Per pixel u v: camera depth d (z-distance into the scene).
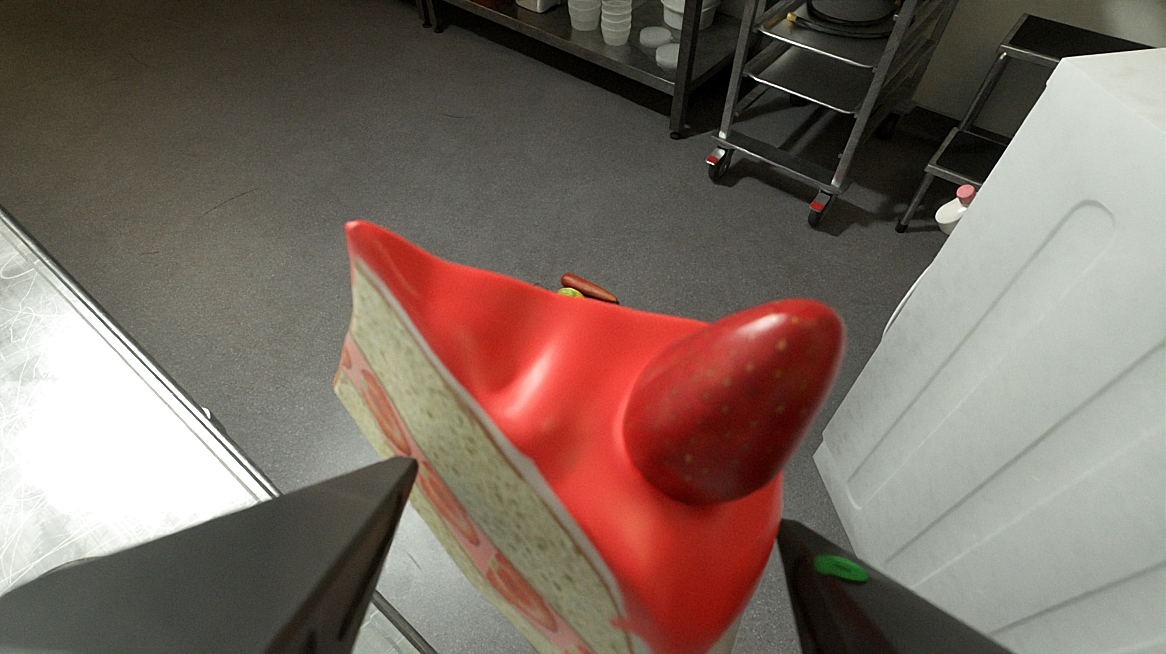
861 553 1.129
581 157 1.937
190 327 1.483
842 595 0.087
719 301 1.554
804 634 0.095
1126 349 0.584
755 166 1.915
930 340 0.859
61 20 2.472
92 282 1.573
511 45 2.396
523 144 1.978
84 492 0.318
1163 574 0.582
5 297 0.403
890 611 0.084
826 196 1.650
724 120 1.731
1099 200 0.591
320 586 0.066
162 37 2.398
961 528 0.852
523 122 2.058
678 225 1.736
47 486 0.320
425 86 2.196
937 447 0.875
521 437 0.083
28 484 0.321
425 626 1.066
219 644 0.054
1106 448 0.621
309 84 2.195
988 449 0.777
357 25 2.485
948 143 1.618
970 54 1.804
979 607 0.834
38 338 0.382
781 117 2.092
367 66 2.280
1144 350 0.568
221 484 0.322
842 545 1.163
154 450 0.334
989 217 0.726
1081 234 0.617
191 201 1.780
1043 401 0.685
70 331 0.385
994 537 0.788
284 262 1.626
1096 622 0.661
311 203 1.780
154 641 0.053
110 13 2.518
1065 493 0.673
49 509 0.313
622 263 1.637
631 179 1.868
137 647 0.052
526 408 0.085
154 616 0.056
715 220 1.751
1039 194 0.655
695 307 1.540
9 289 0.407
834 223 1.748
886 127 1.954
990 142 1.617
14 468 0.327
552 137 2.004
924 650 0.075
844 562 0.097
